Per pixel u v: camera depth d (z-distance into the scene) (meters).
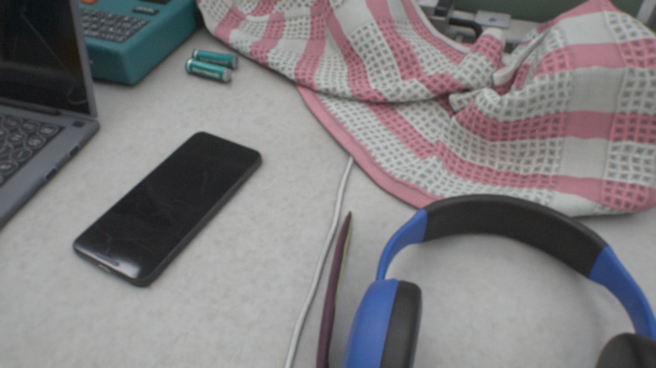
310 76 0.494
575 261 0.334
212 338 0.312
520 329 0.314
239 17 0.596
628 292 0.299
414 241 0.346
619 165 0.372
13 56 0.444
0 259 0.358
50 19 0.414
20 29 0.428
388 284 0.261
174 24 0.544
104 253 0.350
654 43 0.345
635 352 0.233
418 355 0.303
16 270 0.351
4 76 0.458
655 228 0.371
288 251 0.360
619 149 0.371
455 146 0.424
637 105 0.353
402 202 0.393
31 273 0.349
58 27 0.416
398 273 0.345
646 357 0.227
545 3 0.586
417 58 0.484
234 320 0.321
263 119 0.471
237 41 0.546
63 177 0.418
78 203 0.396
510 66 0.457
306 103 0.485
